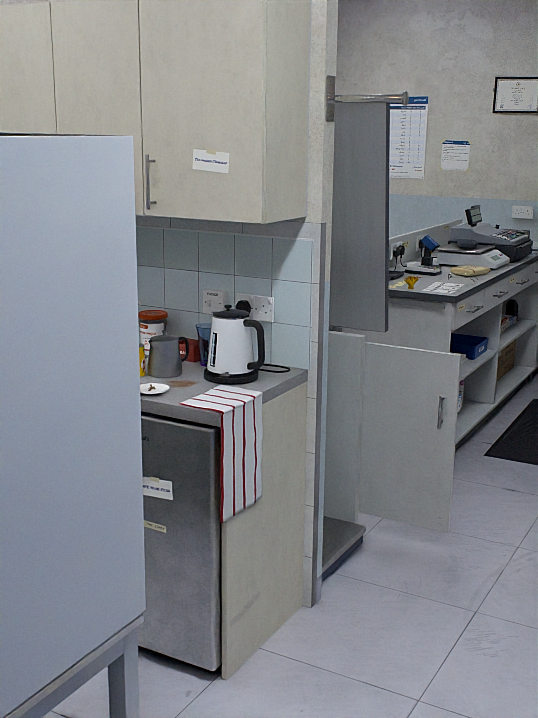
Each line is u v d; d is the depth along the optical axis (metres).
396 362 3.628
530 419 5.415
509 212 6.509
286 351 3.101
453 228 5.517
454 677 2.893
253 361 2.937
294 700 2.767
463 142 6.559
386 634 3.129
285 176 2.784
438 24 6.465
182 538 2.770
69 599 1.658
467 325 5.345
